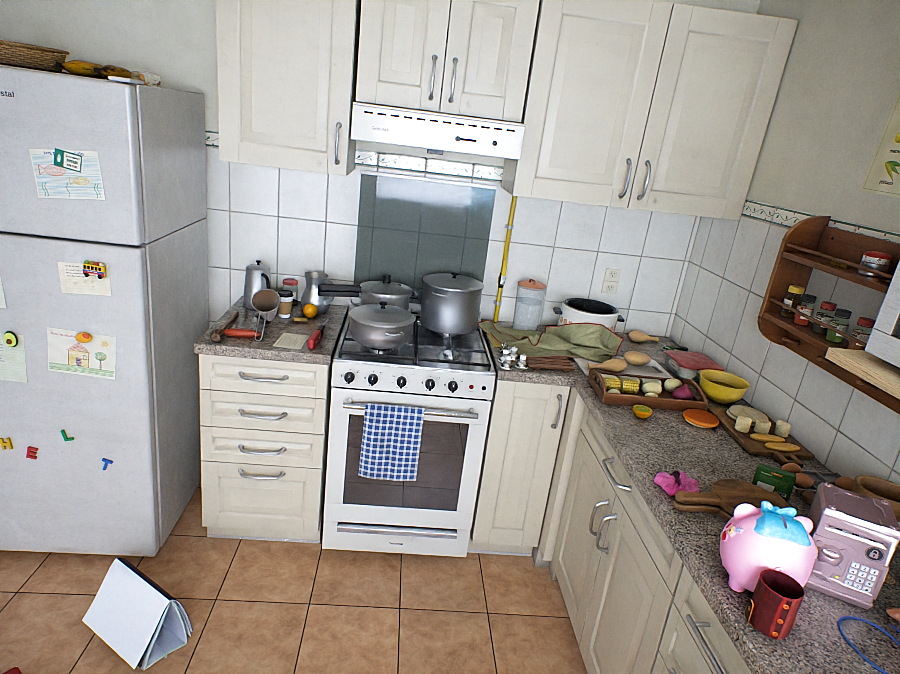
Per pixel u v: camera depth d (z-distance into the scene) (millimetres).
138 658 1849
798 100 2077
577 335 2466
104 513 2205
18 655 1896
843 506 1217
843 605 1218
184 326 2349
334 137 2158
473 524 2476
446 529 2410
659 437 1823
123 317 1959
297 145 2168
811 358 1853
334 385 2173
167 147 2033
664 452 1736
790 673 1039
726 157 2256
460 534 2431
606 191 2275
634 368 2347
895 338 1118
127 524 2227
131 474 2157
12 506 2175
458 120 2056
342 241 2607
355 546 2424
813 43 2032
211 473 2307
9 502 2169
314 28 2038
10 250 1869
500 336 2517
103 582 2004
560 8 2056
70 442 2101
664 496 1514
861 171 1760
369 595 2280
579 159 2230
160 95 1944
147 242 1945
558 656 2120
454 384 2163
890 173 1652
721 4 2374
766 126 2225
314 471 2328
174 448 2371
